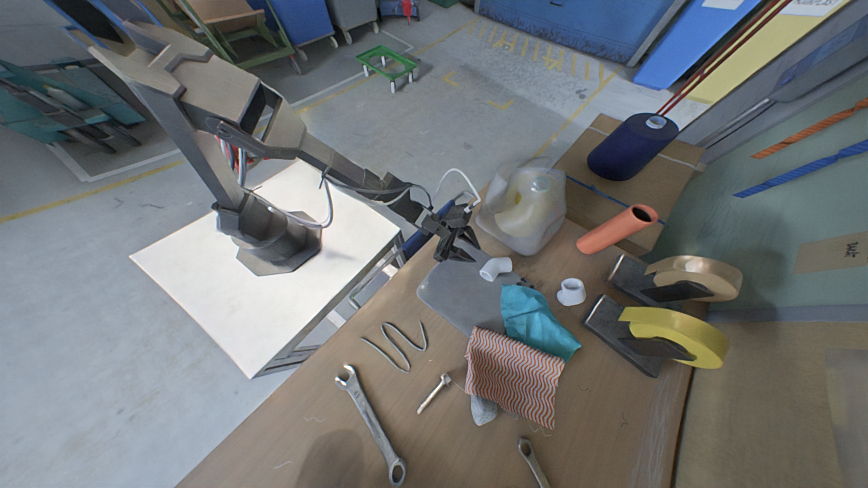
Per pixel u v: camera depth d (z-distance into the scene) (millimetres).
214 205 559
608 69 2722
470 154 2013
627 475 408
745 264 576
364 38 2950
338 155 340
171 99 211
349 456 404
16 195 1629
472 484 392
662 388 469
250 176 1798
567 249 615
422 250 601
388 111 2276
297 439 414
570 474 404
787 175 604
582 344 500
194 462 1028
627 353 476
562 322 521
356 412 431
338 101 2319
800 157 707
